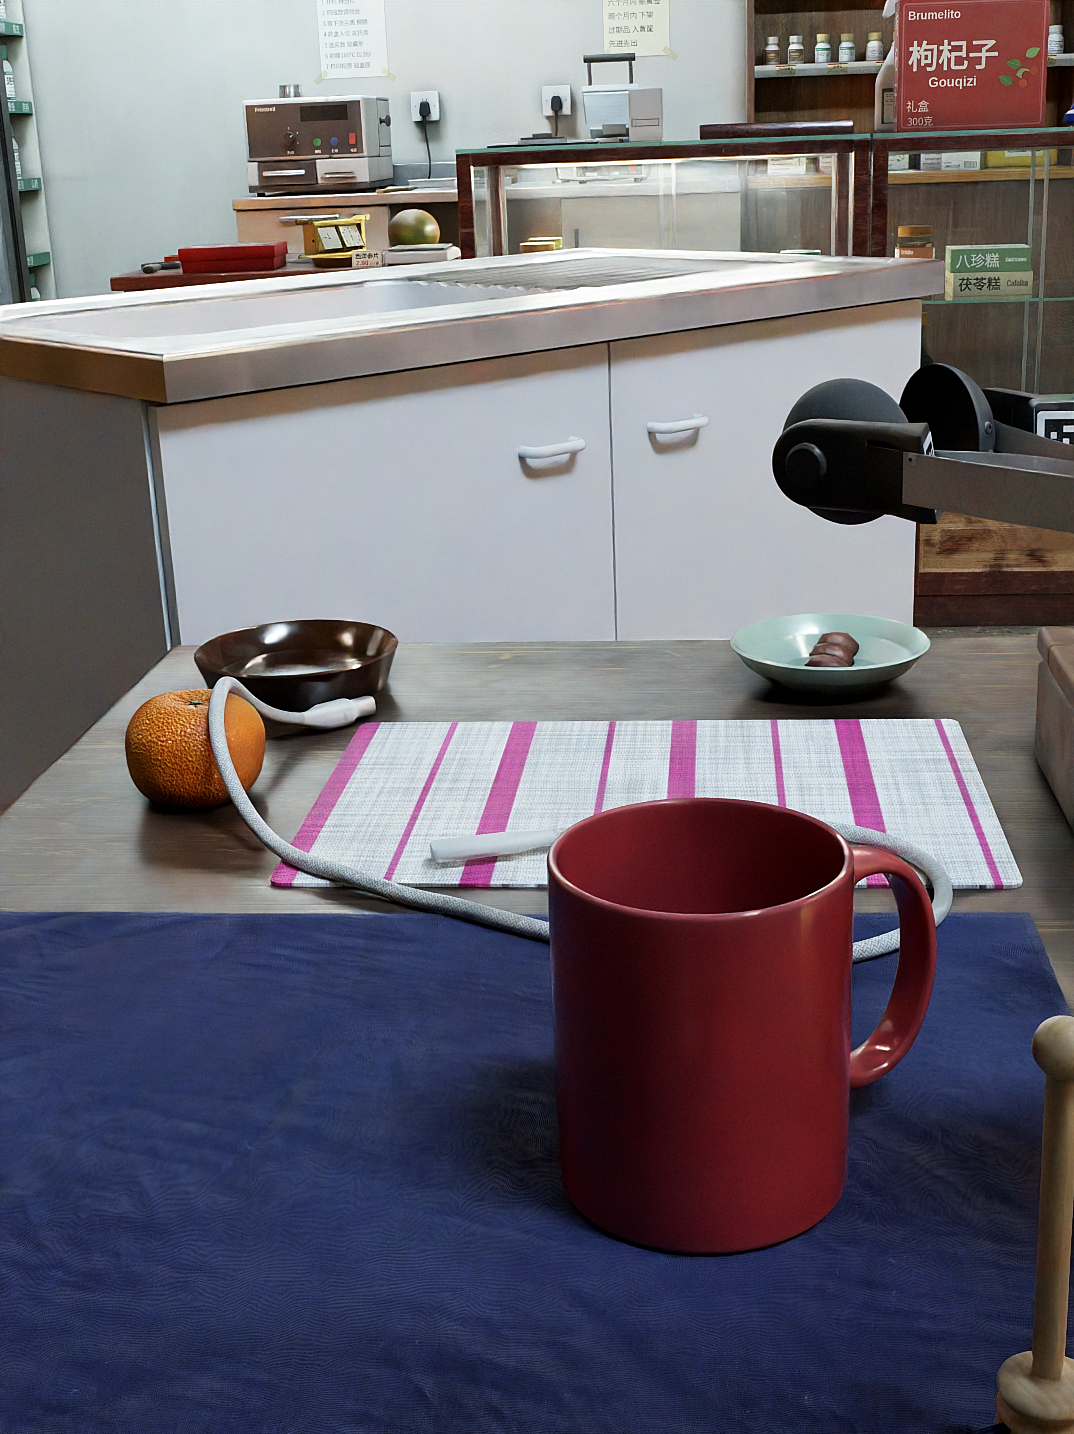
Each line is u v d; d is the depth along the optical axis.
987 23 3.273
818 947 0.435
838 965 0.445
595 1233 0.464
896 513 0.444
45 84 5.499
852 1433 0.389
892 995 0.517
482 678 0.948
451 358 1.532
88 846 0.740
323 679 0.893
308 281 2.038
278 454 1.467
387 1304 0.439
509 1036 0.568
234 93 5.455
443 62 5.368
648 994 0.431
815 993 0.438
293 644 0.986
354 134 4.972
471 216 3.421
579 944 0.441
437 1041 0.567
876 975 0.599
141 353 1.374
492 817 0.750
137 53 5.443
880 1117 0.512
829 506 0.457
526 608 1.691
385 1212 0.477
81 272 5.679
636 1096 0.442
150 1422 0.401
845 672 0.865
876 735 0.830
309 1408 0.404
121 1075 0.553
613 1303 0.436
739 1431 0.391
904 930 0.509
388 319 1.567
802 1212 0.456
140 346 1.406
